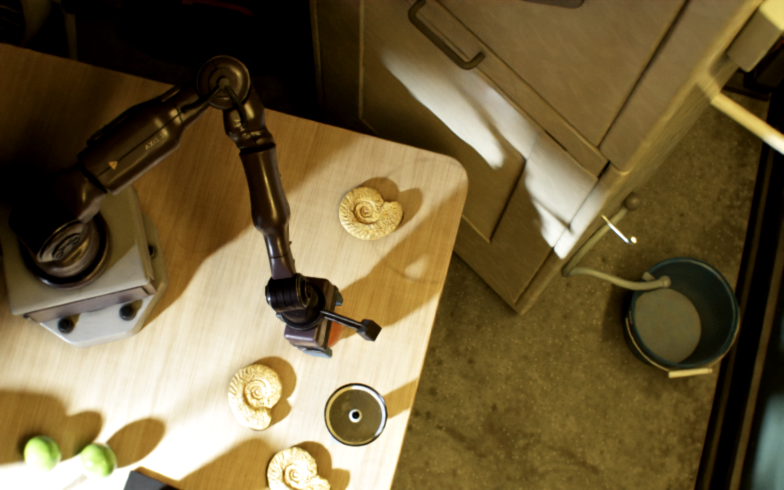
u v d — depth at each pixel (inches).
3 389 75.80
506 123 72.46
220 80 63.87
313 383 76.31
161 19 108.75
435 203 78.98
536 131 69.61
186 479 74.85
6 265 70.48
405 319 77.30
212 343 76.73
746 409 95.80
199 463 75.08
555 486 104.27
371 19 76.85
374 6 75.13
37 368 76.14
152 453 75.15
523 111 68.10
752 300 103.99
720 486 100.91
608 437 105.27
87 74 80.47
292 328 71.09
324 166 79.38
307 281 68.44
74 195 64.17
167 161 79.26
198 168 79.19
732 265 108.83
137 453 75.13
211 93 64.09
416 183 79.25
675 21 47.75
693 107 67.29
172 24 108.47
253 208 66.64
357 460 75.32
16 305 69.97
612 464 104.77
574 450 104.98
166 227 78.30
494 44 63.87
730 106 85.89
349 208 78.14
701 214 109.81
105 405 75.73
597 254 108.81
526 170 74.95
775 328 96.10
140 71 111.75
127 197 71.51
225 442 75.40
